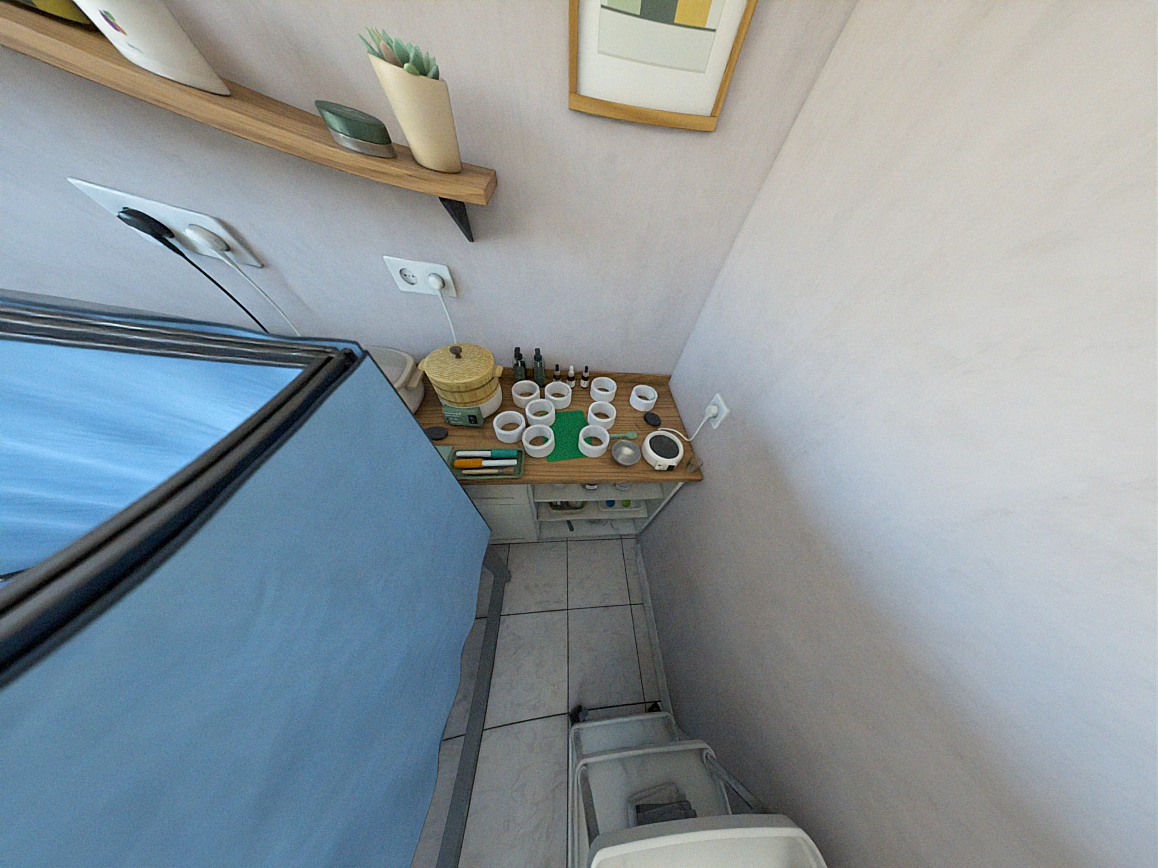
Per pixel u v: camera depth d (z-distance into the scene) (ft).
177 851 0.682
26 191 2.205
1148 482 0.911
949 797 1.293
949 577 1.174
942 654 1.220
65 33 1.515
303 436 0.755
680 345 3.207
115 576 0.564
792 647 1.812
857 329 1.437
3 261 2.507
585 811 1.902
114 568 0.551
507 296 2.604
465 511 1.937
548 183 2.006
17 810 0.525
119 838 0.615
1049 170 1.071
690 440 2.919
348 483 0.897
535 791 3.267
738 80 1.790
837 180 1.620
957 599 1.165
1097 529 0.957
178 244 2.302
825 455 1.559
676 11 1.605
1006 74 1.195
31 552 2.055
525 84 1.720
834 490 1.516
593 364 3.346
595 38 1.623
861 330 1.421
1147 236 0.941
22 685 0.487
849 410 1.450
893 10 1.555
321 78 1.738
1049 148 1.081
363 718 1.090
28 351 1.030
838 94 1.705
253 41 1.695
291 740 0.846
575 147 1.890
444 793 3.225
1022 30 1.195
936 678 1.247
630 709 3.678
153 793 0.634
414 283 2.469
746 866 1.627
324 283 2.478
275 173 2.003
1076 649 1.006
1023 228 1.081
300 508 0.757
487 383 2.575
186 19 1.687
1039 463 1.013
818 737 1.727
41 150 2.063
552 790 3.281
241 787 0.757
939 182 1.264
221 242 2.253
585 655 3.932
